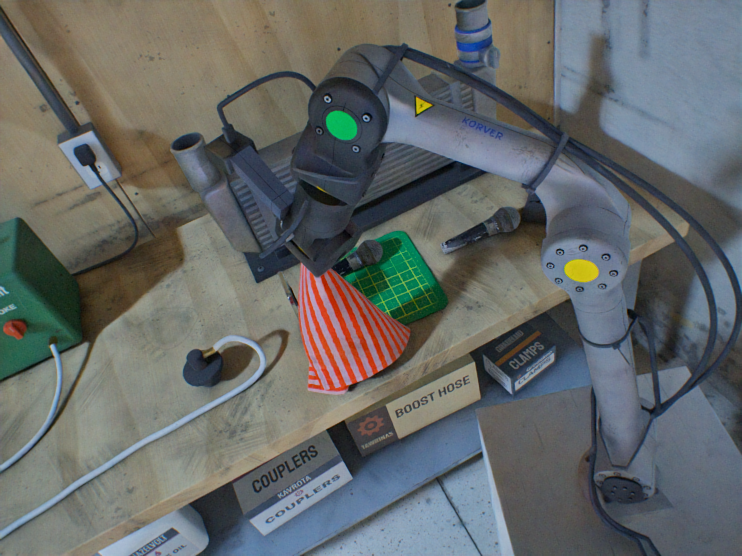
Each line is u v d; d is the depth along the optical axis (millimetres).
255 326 1058
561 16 1531
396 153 1139
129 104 1202
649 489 639
